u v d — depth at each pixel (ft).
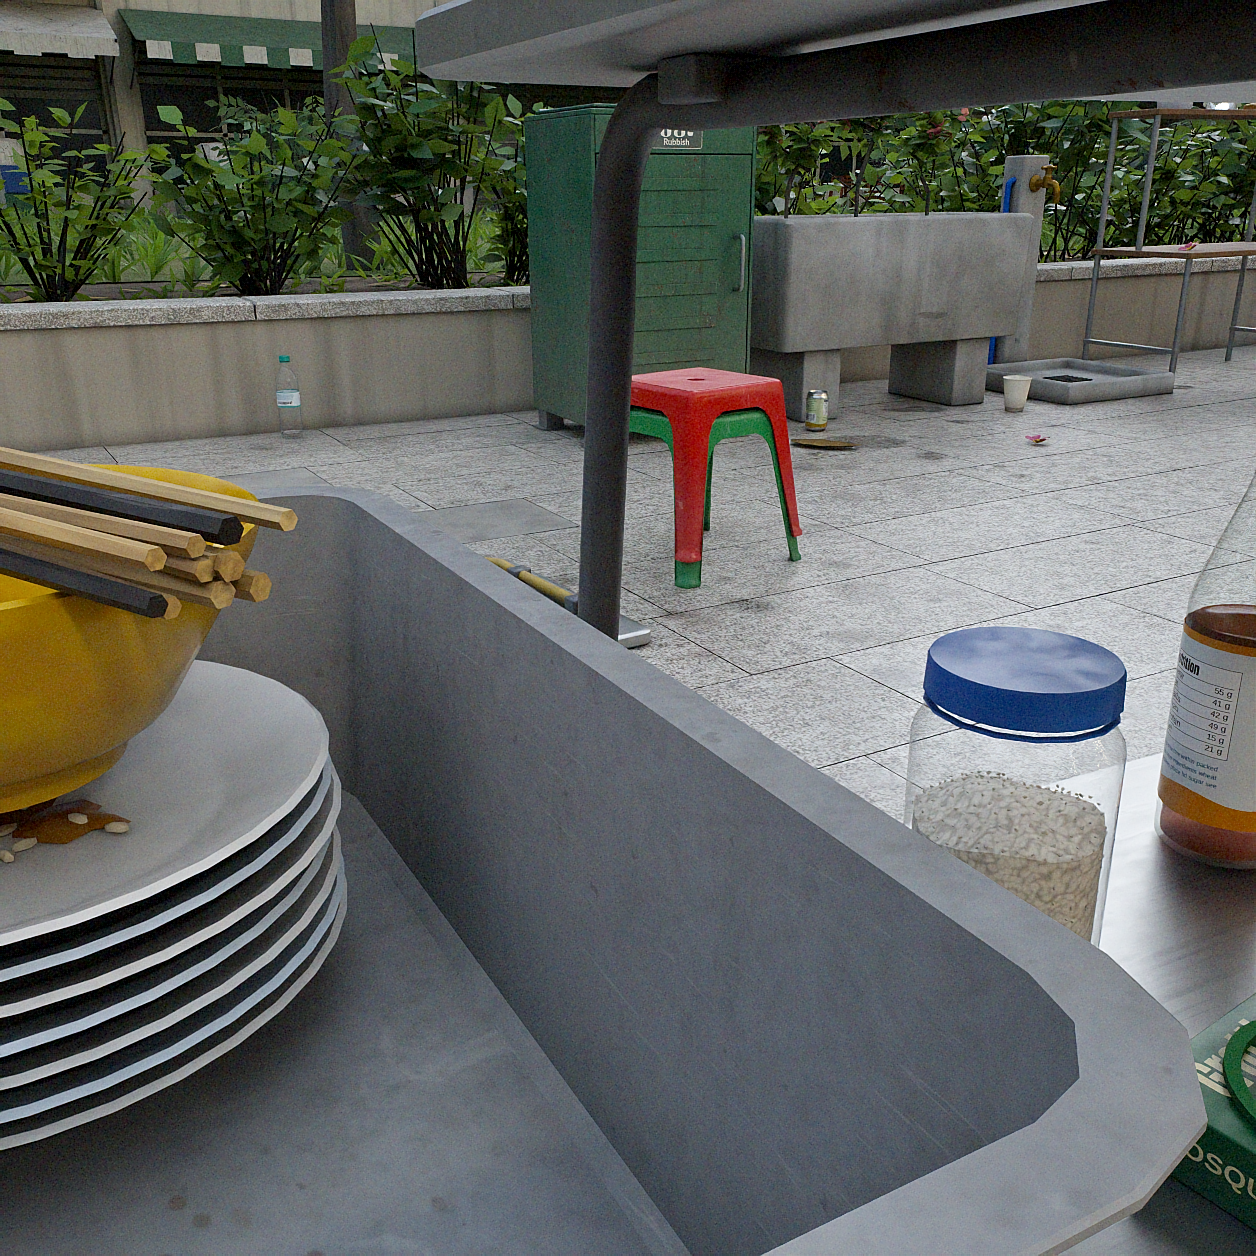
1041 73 1.106
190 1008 0.958
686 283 11.059
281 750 1.175
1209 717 2.343
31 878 1.024
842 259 11.990
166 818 1.118
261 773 1.151
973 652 2.022
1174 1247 1.570
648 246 10.781
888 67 1.276
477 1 1.591
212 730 1.260
